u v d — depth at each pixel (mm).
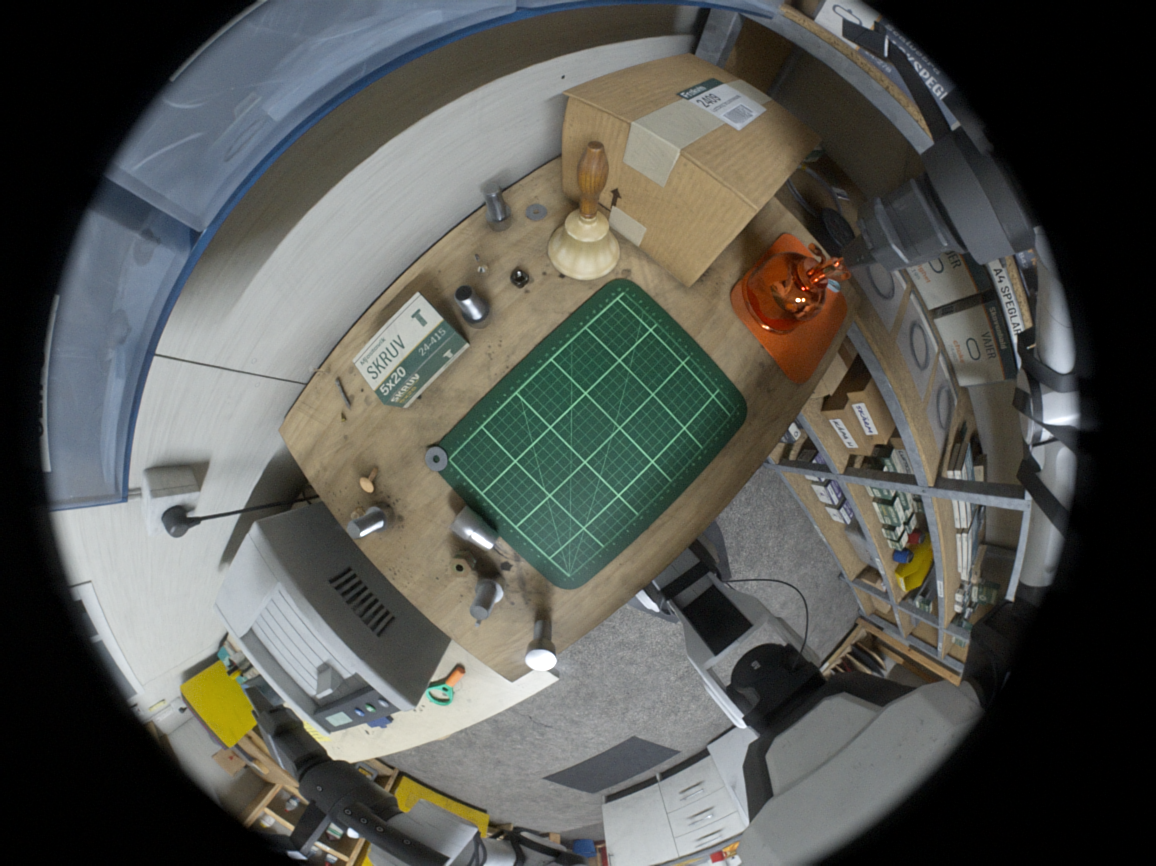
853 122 271
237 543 386
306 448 327
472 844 94
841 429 707
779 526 1231
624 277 334
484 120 228
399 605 428
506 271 335
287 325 253
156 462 146
